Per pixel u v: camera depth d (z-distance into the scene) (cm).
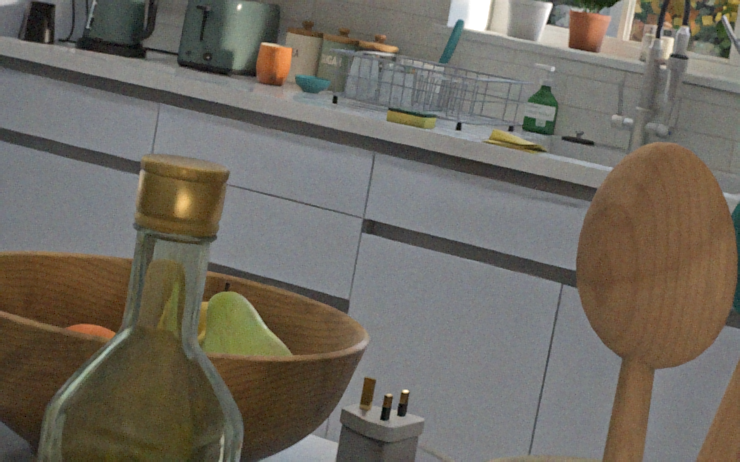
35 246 480.5
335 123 432.5
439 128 432.1
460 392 421.6
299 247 441.0
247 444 115.4
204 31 482.9
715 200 61.5
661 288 62.6
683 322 62.9
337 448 131.4
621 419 65.6
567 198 406.9
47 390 111.7
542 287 410.7
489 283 417.0
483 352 418.4
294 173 440.9
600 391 404.8
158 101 465.3
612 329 64.4
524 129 466.9
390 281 429.4
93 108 469.5
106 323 135.1
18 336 111.3
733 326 391.0
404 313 427.9
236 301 124.6
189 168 67.2
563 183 412.4
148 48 528.1
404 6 492.5
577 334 407.0
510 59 478.0
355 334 125.7
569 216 406.8
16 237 483.5
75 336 109.8
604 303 64.1
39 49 474.8
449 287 421.9
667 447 397.6
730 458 76.7
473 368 419.8
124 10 486.9
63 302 133.8
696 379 393.8
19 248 483.2
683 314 62.8
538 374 411.9
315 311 131.9
